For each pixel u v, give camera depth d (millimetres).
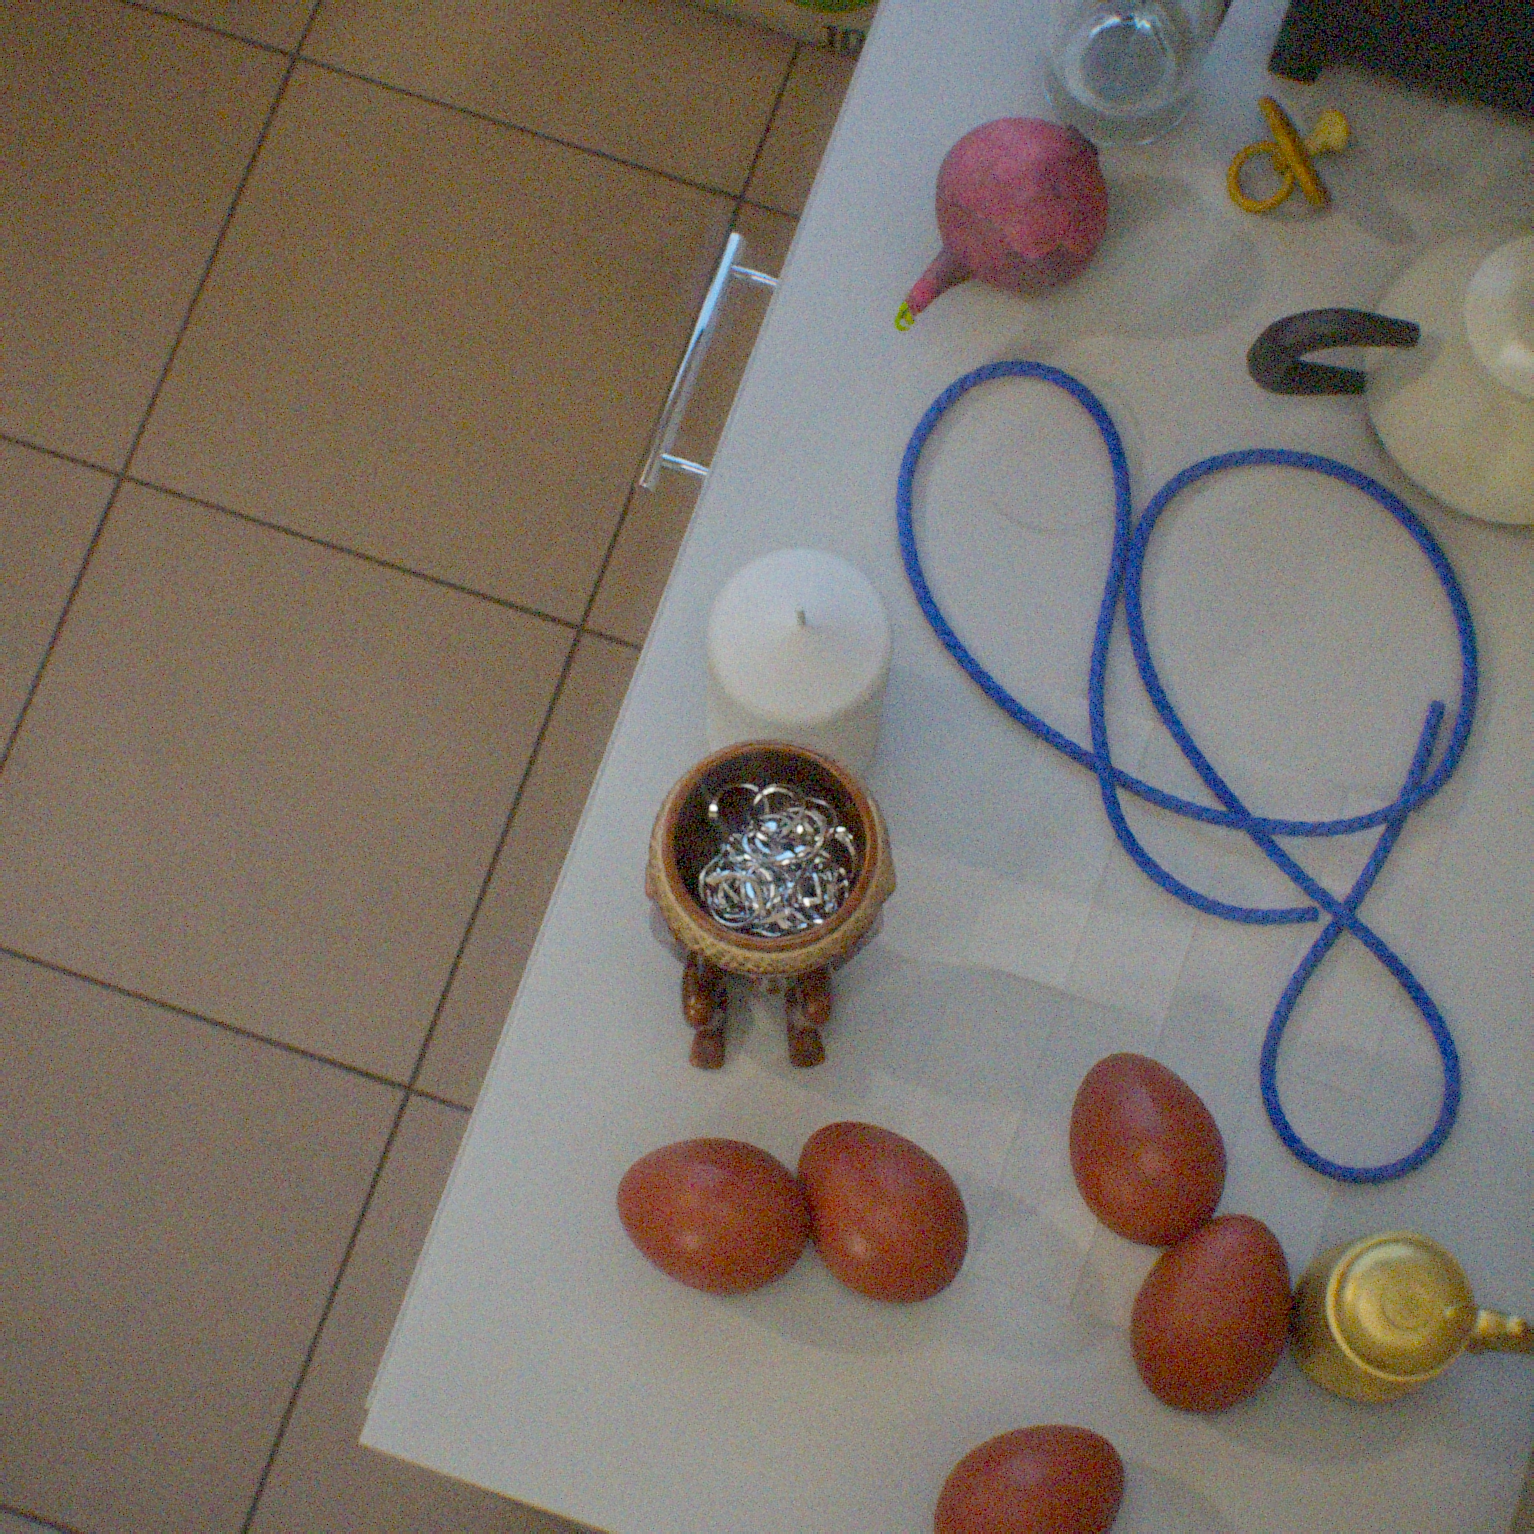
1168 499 1377
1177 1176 1253
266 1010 2174
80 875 2196
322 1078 2163
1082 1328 1296
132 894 2193
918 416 1391
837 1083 1319
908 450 1380
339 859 2201
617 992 1327
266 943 2186
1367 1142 1316
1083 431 1390
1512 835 1348
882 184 1417
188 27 2352
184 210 2317
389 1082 2165
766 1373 1290
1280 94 1430
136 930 2187
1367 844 1346
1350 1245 1261
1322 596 1373
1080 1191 1278
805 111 2342
